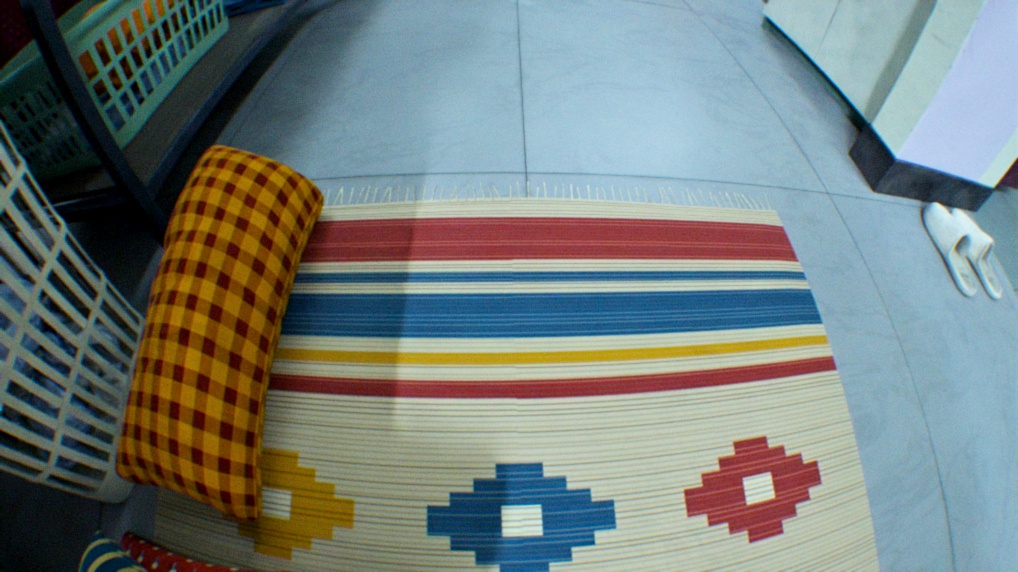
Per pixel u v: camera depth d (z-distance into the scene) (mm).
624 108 804
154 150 448
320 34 978
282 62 887
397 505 387
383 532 368
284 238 459
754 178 720
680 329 528
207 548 318
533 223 609
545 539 380
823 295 580
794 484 414
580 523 391
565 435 445
